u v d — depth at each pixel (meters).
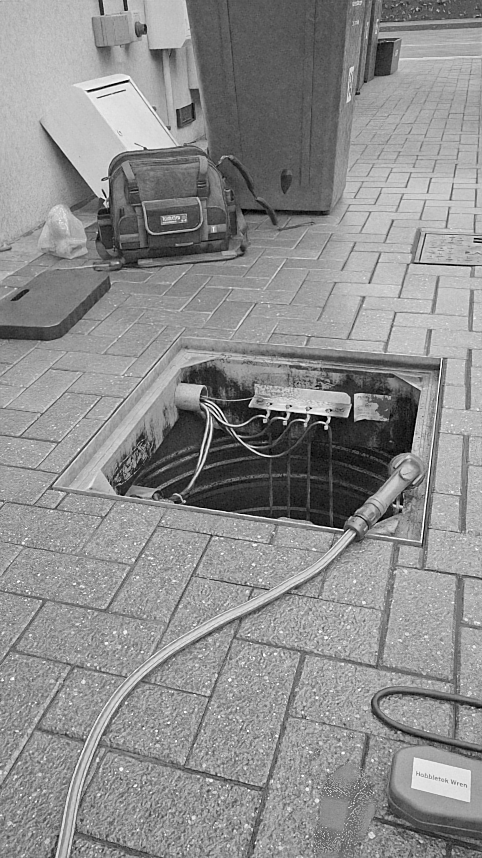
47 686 0.915
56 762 0.822
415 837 0.728
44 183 2.847
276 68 2.463
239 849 0.727
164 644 0.963
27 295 2.045
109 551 1.134
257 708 0.870
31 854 0.734
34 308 1.954
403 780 0.739
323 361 1.744
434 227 2.540
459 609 0.993
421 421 1.480
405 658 0.922
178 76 4.019
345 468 2.016
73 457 1.380
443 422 1.411
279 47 2.420
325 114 2.506
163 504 1.236
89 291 2.046
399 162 3.504
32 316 1.904
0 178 2.577
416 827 0.738
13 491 1.291
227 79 2.528
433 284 2.061
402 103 5.246
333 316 1.899
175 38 3.547
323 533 1.144
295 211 2.828
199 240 2.316
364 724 0.843
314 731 0.838
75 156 2.788
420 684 0.886
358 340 1.769
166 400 1.693
